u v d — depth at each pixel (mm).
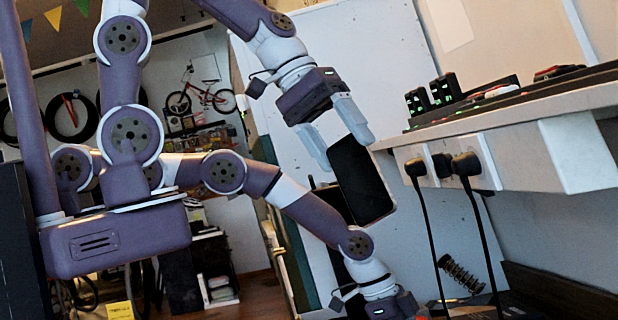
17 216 988
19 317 951
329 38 1768
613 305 1156
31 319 955
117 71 967
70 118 9104
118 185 923
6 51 1147
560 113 666
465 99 1233
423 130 1130
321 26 1778
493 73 1392
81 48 8383
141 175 915
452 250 1624
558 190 724
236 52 1820
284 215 1727
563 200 1252
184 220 951
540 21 1149
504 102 849
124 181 918
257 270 8228
